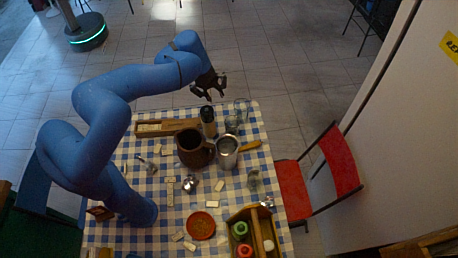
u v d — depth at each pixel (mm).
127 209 657
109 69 2479
